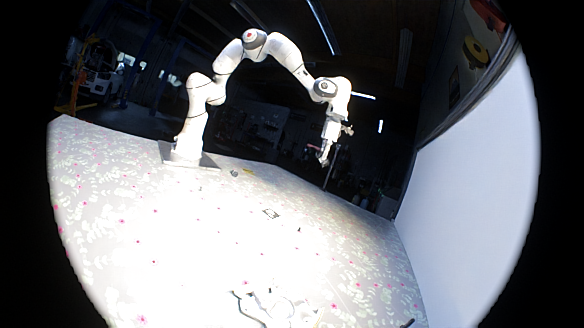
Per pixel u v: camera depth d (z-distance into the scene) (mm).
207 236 268
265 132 7578
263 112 7912
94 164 146
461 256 133
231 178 688
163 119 5177
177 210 285
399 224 774
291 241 393
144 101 5866
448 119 406
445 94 1646
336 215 754
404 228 651
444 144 461
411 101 4851
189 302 108
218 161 852
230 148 6068
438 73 2015
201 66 8427
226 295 155
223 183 589
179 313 81
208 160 733
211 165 684
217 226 319
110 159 225
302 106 12782
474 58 457
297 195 865
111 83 1961
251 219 426
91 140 179
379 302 199
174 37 5945
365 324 141
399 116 7400
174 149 590
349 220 737
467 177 230
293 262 304
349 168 10253
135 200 206
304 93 11007
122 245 98
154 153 475
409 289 231
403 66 3096
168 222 231
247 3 3653
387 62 3969
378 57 4151
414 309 149
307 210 687
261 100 14301
